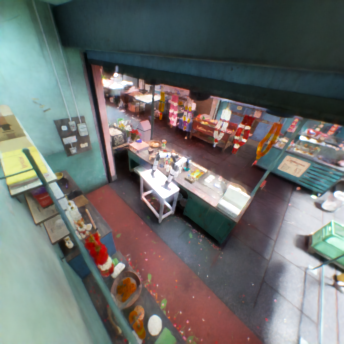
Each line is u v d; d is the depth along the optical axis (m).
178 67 1.095
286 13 0.475
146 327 1.443
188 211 2.666
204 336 1.607
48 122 1.988
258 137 5.998
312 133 3.295
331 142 4.526
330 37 0.436
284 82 0.733
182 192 3.167
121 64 1.503
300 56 0.491
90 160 2.733
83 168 2.711
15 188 0.842
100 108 2.394
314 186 3.761
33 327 0.380
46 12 1.517
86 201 1.950
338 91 0.629
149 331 1.387
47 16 1.535
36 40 1.561
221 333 1.636
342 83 0.614
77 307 0.889
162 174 2.651
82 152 2.532
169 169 2.807
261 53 0.554
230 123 4.749
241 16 0.552
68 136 2.223
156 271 2.059
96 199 2.974
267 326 1.711
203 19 0.639
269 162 4.079
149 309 1.548
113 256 1.925
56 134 2.127
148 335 1.403
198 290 1.928
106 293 0.478
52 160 2.261
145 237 2.434
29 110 1.793
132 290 1.624
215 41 0.641
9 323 0.311
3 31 1.390
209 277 2.054
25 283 0.463
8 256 0.454
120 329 1.399
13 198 0.859
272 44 0.525
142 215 2.764
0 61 1.462
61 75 1.846
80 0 1.160
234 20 0.570
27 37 1.509
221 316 1.747
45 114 1.923
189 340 1.573
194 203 2.459
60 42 1.696
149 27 0.835
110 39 1.099
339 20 0.415
